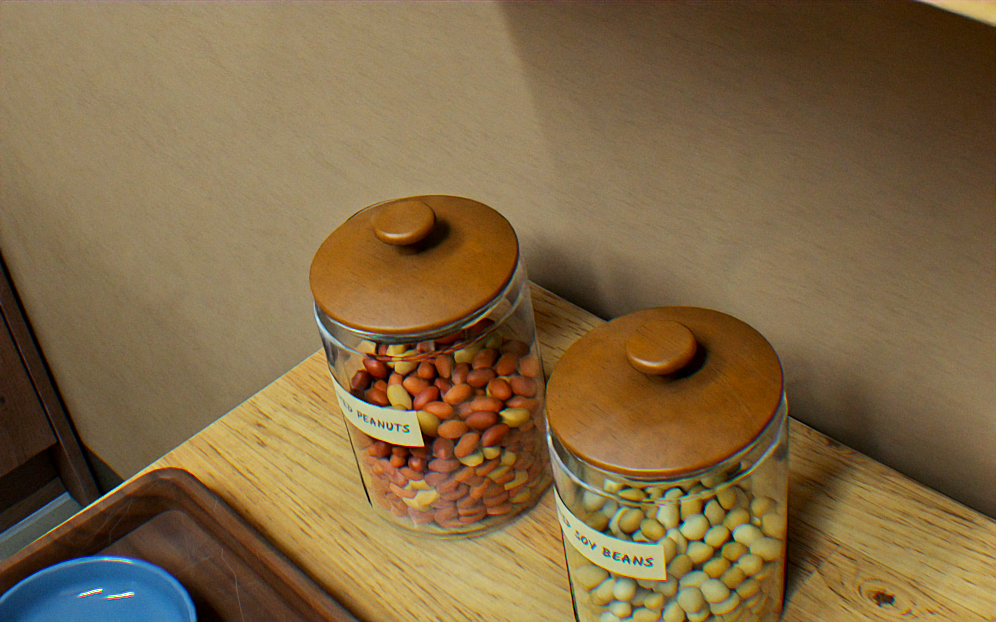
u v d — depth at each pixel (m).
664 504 0.601
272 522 0.719
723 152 0.664
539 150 0.780
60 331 1.681
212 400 1.379
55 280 1.597
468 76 0.801
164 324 1.381
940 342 0.600
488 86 0.790
